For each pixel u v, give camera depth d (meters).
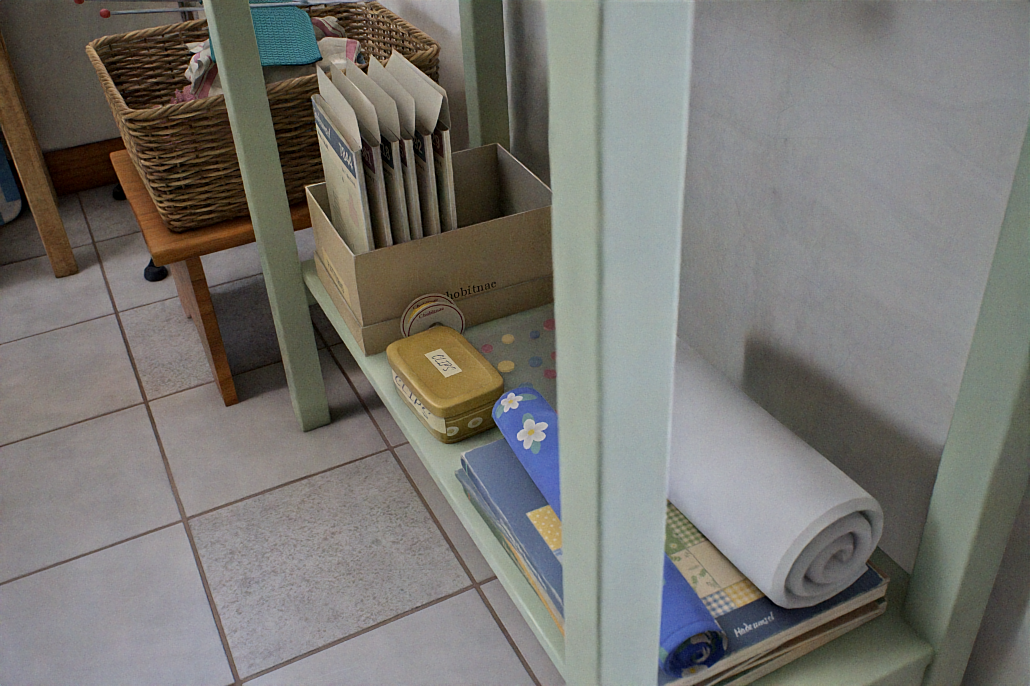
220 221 1.203
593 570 0.478
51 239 1.584
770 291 0.849
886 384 0.752
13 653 1.010
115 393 1.361
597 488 0.444
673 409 0.733
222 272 1.614
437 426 0.895
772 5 0.742
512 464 0.821
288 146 1.191
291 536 1.127
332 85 0.960
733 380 0.944
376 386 0.987
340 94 0.936
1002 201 0.609
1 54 1.424
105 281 1.611
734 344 0.924
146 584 1.078
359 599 1.048
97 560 1.110
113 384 1.378
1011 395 0.571
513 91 1.196
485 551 0.801
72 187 1.871
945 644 0.695
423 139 0.936
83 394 1.362
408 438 0.928
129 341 1.463
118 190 1.841
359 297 0.984
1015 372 0.564
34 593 1.074
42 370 1.413
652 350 0.414
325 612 1.036
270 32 1.235
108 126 1.857
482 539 0.806
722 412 0.717
